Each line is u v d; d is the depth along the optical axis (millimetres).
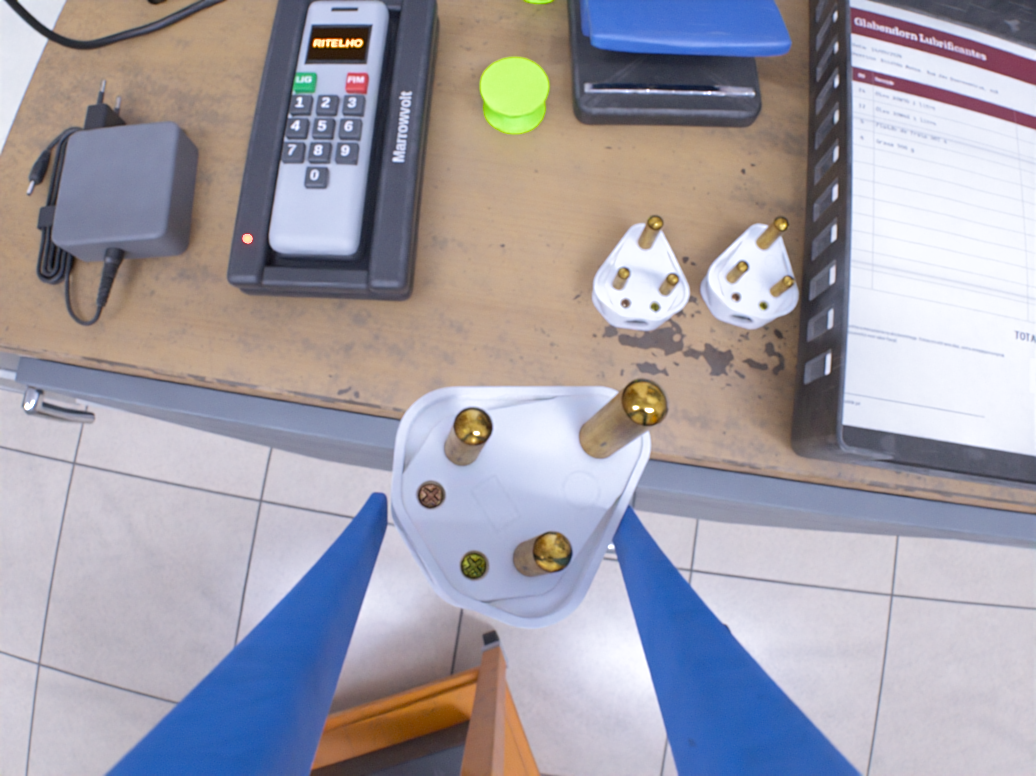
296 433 397
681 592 102
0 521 1197
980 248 379
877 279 374
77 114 392
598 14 329
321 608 92
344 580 102
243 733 65
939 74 399
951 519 386
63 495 1209
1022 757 1142
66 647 1159
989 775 1136
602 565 1204
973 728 1154
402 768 842
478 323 371
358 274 343
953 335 369
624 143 391
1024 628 1188
